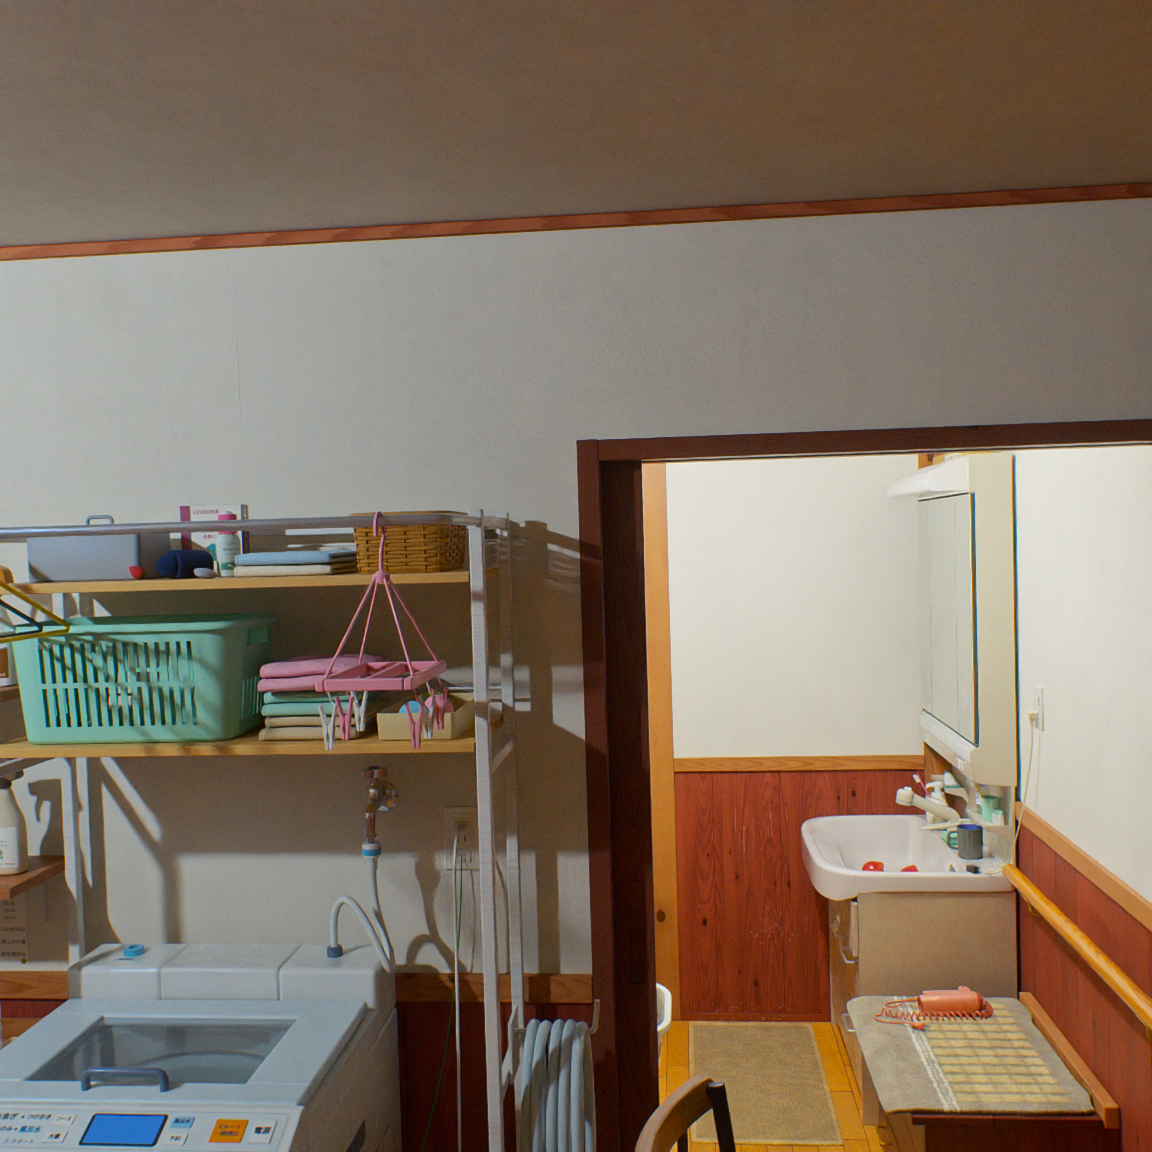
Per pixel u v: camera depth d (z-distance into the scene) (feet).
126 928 7.354
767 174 6.223
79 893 7.186
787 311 6.822
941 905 11.310
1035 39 4.604
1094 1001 9.233
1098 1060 9.178
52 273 7.230
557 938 7.098
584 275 6.924
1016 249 6.688
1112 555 8.664
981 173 6.317
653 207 6.778
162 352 7.184
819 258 6.793
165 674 6.173
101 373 7.226
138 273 7.178
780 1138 11.233
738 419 6.873
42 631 6.070
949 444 6.722
